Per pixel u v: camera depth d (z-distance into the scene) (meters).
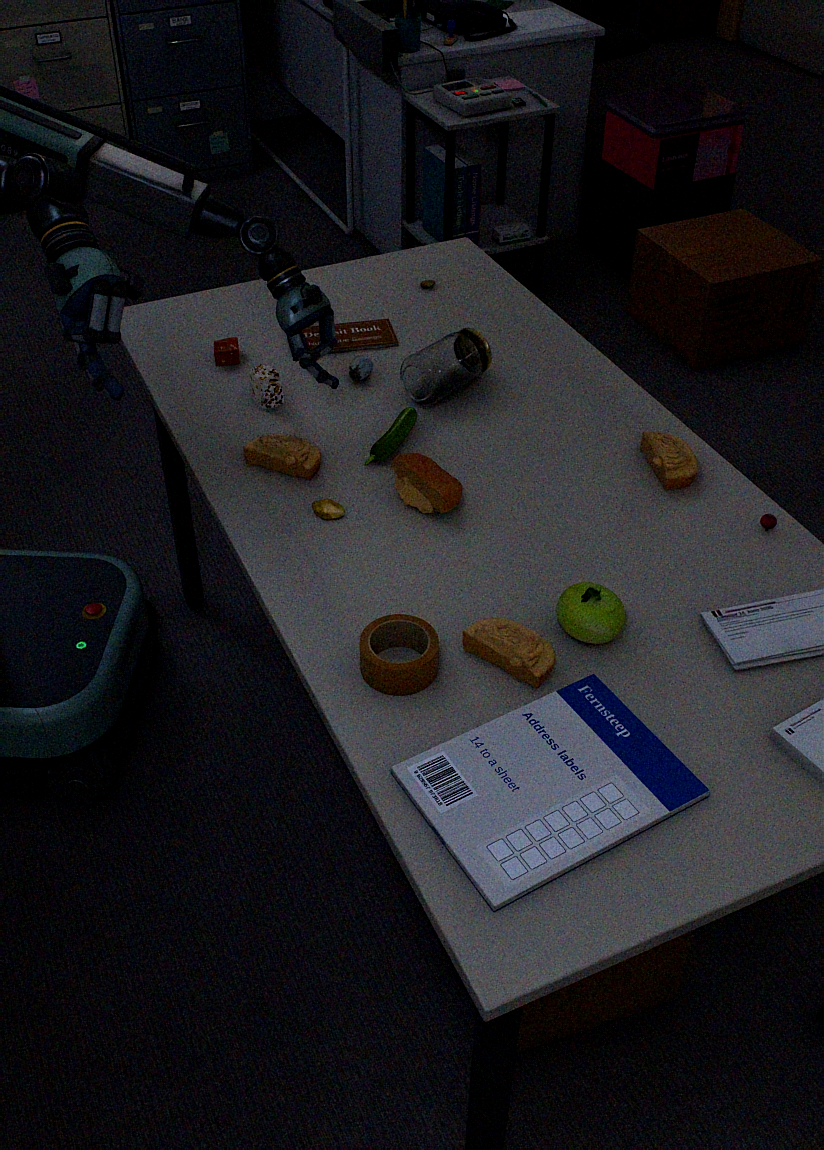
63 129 1.776
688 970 1.987
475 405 2.000
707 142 3.671
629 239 3.875
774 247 3.492
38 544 2.883
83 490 3.054
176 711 2.452
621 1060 1.866
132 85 4.291
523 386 2.047
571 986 1.792
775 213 4.368
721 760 1.394
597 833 1.299
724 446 3.191
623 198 3.843
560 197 4.099
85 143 1.775
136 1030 1.910
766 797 1.351
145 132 4.413
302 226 4.305
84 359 1.284
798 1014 1.924
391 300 2.296
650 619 1.584
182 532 2.549
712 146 3.689
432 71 3.616
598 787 1.349
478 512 1.770
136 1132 1.784
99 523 2.946
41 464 3.146
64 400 3.393
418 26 3.539
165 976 1.984
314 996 1.954
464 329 2.031
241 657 2.574
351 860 2.162
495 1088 1.429
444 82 3.655
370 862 2.159
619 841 1.295
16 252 4.151
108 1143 1.772
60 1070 1.859
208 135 4.521
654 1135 1.776
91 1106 1.815
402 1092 1.829
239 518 1.762
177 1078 1.848
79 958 2.011
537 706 1.446
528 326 2.212
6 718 2.098
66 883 2.128
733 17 5.933
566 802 1.332
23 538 2.901
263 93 5.087
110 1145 1.769
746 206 4.418
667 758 1.381
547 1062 1.865
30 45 4.068
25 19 4.013
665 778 1.358
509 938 1.212
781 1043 1.886
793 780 1.370
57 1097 1.826
